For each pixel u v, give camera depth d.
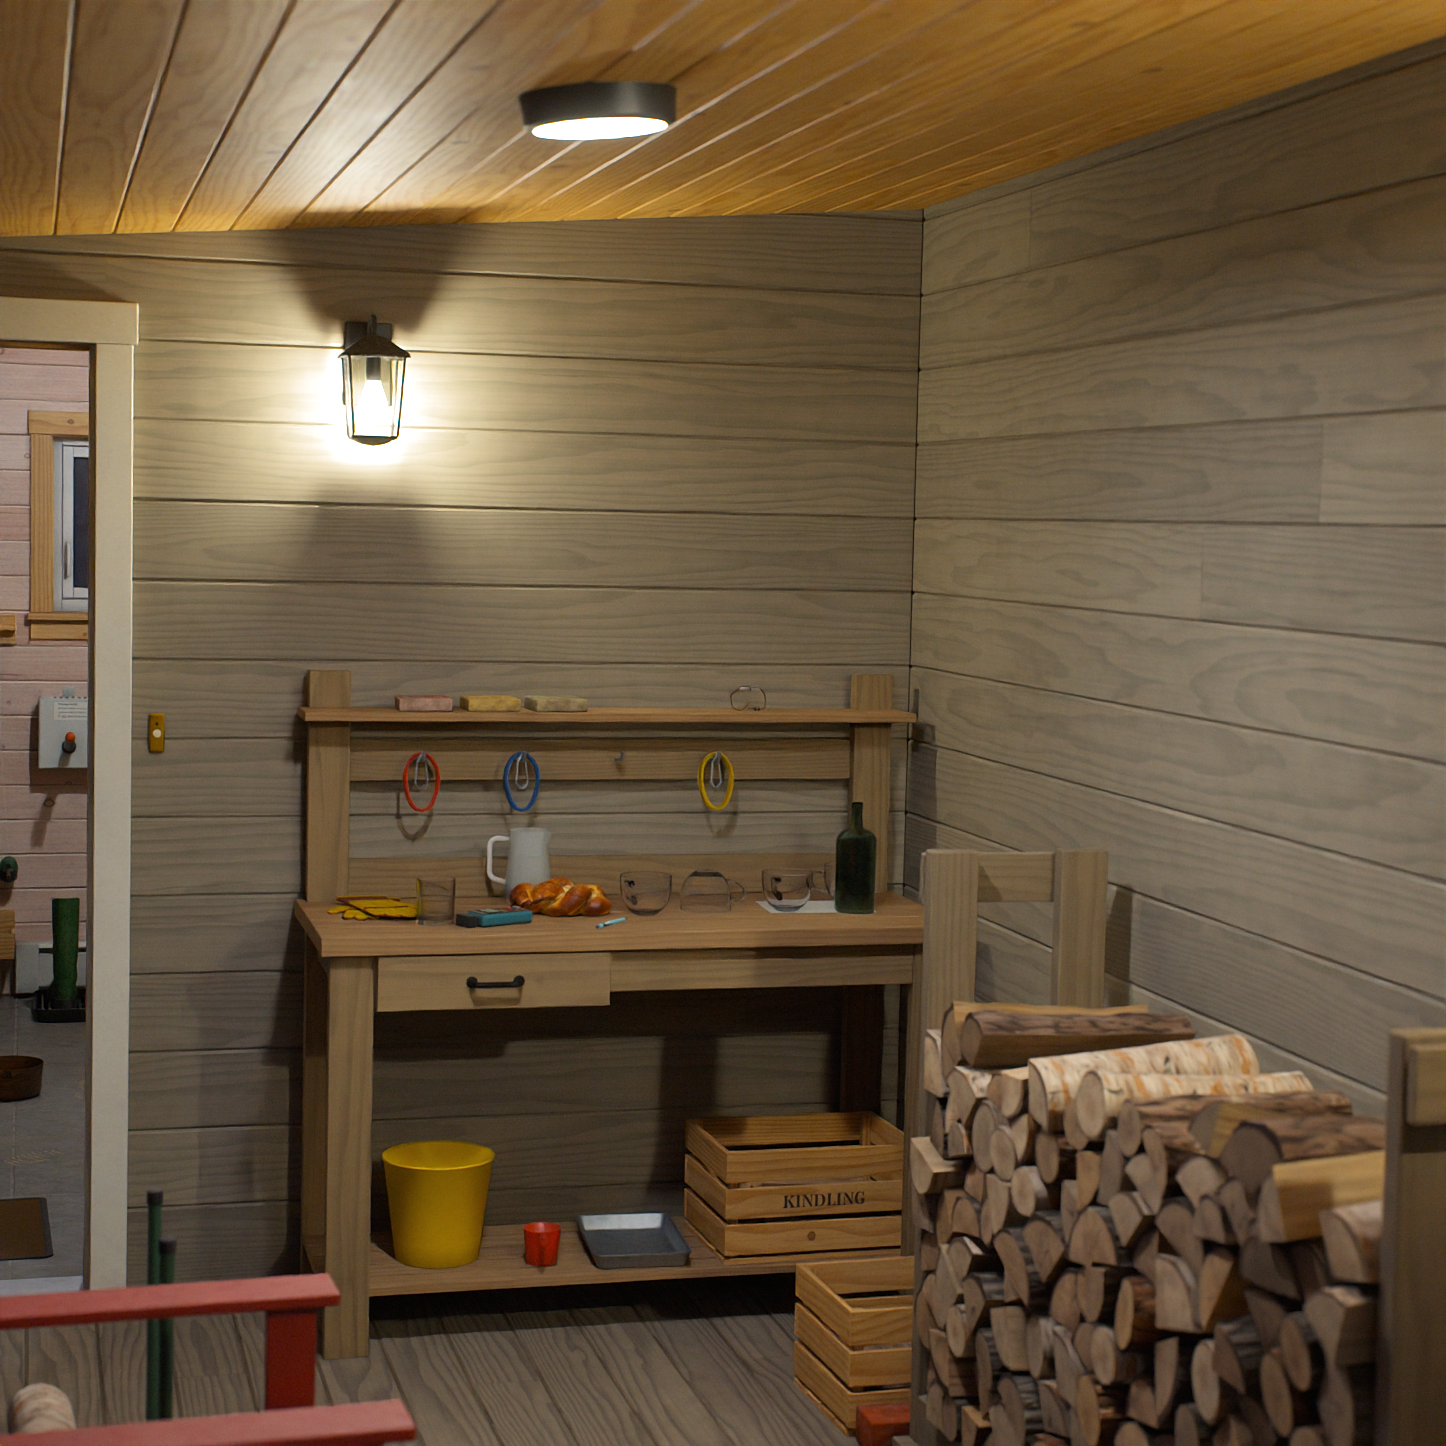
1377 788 3.888
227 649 5.541
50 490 8.817
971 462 5.565
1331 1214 3.156
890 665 5.941
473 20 3.124
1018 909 5.292
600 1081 5.833
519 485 5.678
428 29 3.169
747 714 5.666
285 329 5.520
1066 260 5.070
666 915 5.483
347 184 4.754
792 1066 5.950
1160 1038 4.380
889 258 5.859
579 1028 5.810
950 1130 4.468
